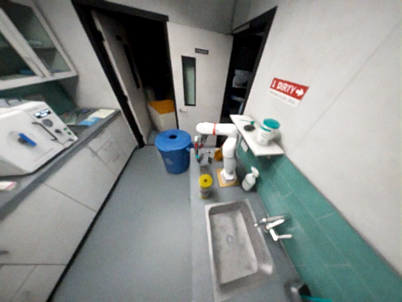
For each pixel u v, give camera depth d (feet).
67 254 3.341
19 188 2.465
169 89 14.651
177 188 5.973
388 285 1.052
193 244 2.121
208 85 5.536
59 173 3.200
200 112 6.456
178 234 4.471
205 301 1.644
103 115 5.223
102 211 4.734
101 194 4.648
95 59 4.533
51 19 3.703
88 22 3.916
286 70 2.112
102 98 5.496
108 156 5.101
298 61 1.875
